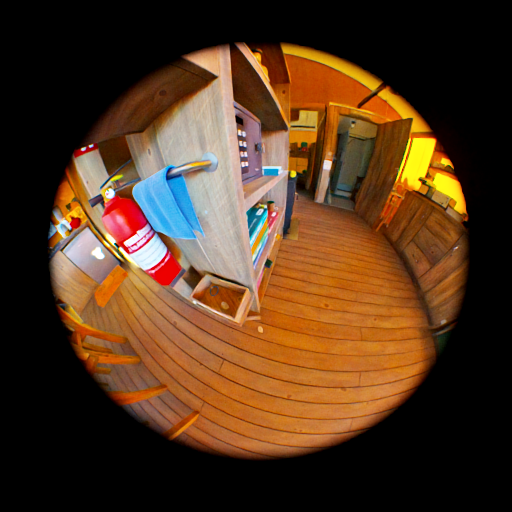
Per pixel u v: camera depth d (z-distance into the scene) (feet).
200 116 0.279
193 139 0.369
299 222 5.384
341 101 2.345
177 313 2.396
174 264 1.043
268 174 1.543
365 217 5.377
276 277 3.191
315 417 0.689
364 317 1.997
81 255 1.679
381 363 1.072
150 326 2.010
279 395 1.154
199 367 1.524
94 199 0.283
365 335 1.681
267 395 1.169
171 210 0.510
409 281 2.296
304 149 8.341
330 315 2.237
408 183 3.007
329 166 5.511
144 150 0.429
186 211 0.628
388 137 2.139
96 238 2.378
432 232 1.470
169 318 2.267
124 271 3.126
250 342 1.984
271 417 0.817
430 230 1.557
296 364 1.581
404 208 2.808
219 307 1.324
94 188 0.307
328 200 7.338
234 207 0.616
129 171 0.591
